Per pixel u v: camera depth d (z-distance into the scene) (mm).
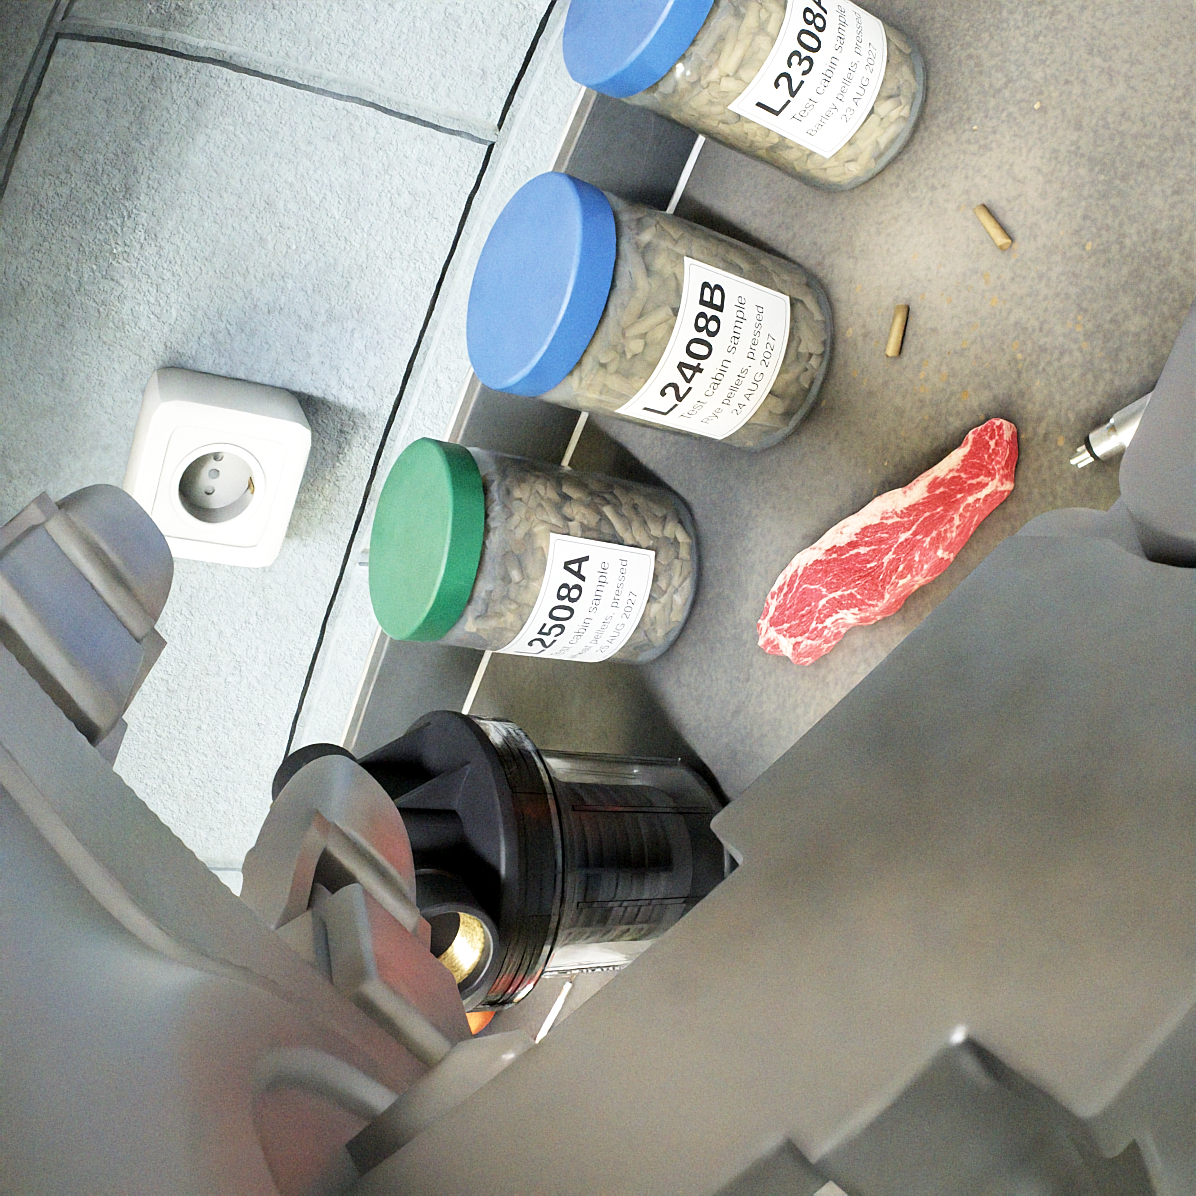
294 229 490
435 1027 108
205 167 453
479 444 580
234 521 506
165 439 468
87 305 460
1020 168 360
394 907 145
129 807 60
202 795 642
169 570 142
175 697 597
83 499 129
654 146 530
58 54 384
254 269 492
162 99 424
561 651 480
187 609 572
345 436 562
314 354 530
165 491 482
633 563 469
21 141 399
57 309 453
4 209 413
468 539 425
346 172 486
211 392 484
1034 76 354
